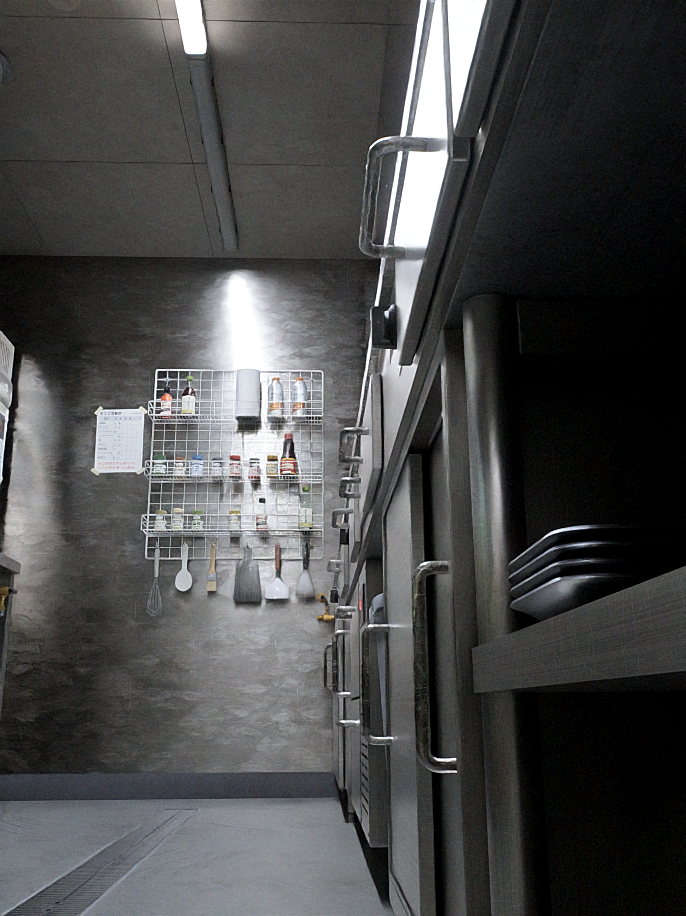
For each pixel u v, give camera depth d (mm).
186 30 2737
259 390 3952
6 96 3112
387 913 1532
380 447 1170
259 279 4206
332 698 3670
